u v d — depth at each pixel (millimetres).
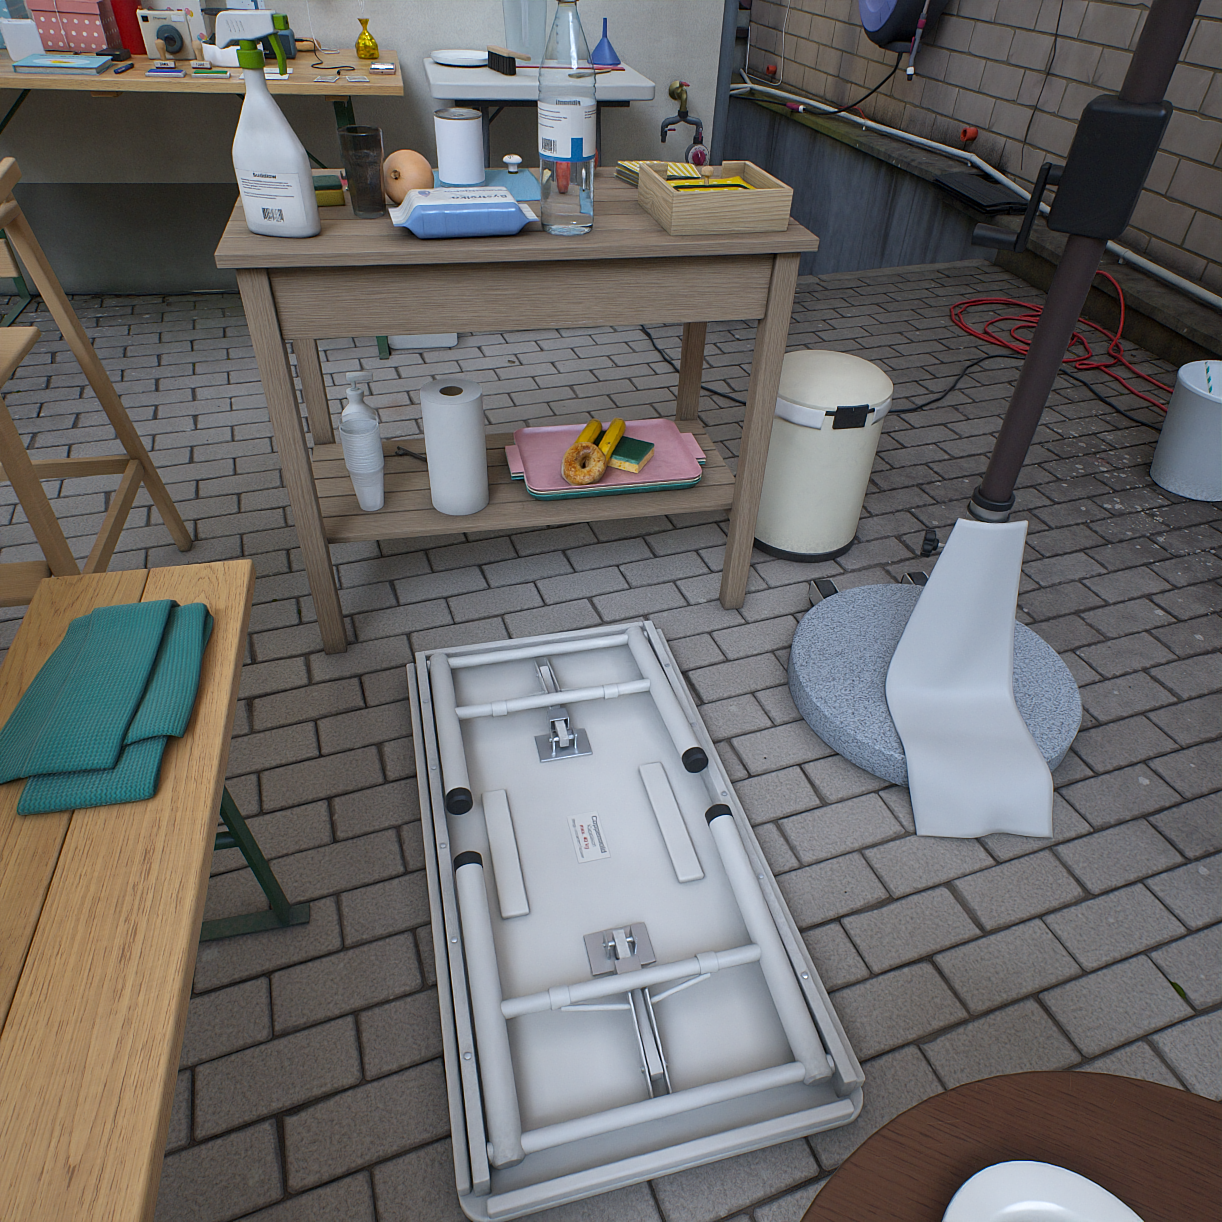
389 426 2455
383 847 1361
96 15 2485
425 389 1571
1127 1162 579
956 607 1471
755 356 1532
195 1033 1132
